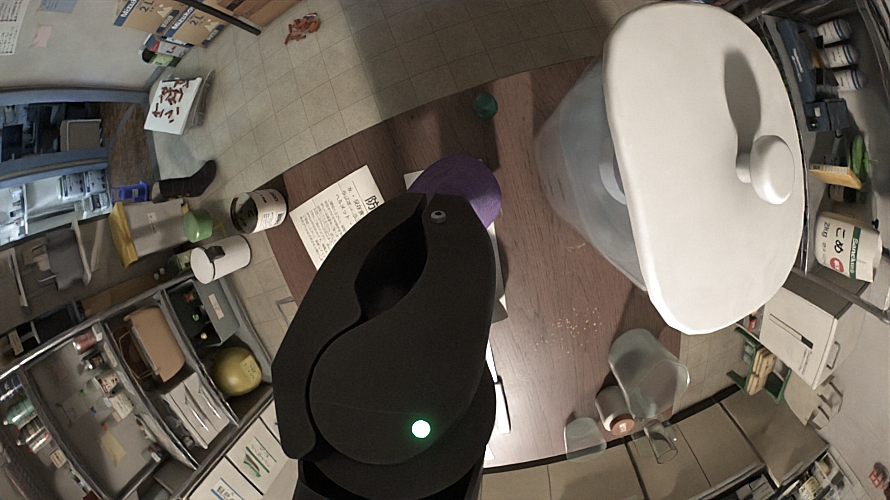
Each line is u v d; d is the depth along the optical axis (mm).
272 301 1320
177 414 769
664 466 897
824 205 444
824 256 342
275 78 1009
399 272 134
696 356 1057
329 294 93
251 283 1315
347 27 912
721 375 1058
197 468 706
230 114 1084
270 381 1509
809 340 396
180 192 1047
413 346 79
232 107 1072
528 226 354
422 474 66
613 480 984
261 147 1107
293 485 1190
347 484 63
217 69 1025
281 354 79
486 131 330
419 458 69
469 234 111
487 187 254
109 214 876
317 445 62
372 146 355
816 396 392
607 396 380
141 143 1228
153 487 616
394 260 126
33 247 387
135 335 763
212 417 924
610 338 377
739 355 1010
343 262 102
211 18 820
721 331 1000
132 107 1169
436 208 129
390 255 122
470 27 860
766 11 234
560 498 1023
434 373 74
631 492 869
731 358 1023
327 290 94
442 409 67
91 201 1259
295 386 72
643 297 353
